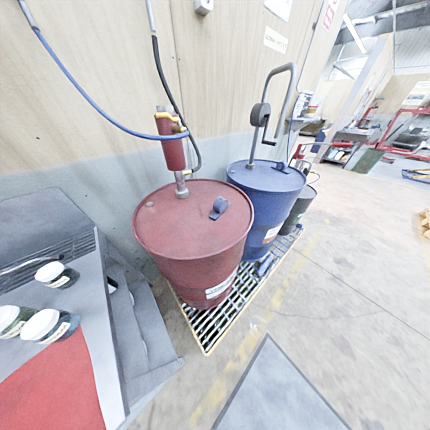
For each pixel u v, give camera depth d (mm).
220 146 954
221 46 618
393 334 945
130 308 650
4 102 340
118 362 308
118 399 260
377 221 1909
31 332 271
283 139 1564
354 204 2246
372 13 4654
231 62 689
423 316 1025
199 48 566
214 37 580
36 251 537
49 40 337
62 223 550
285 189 720
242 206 597
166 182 812
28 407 247
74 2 331
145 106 550
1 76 319
